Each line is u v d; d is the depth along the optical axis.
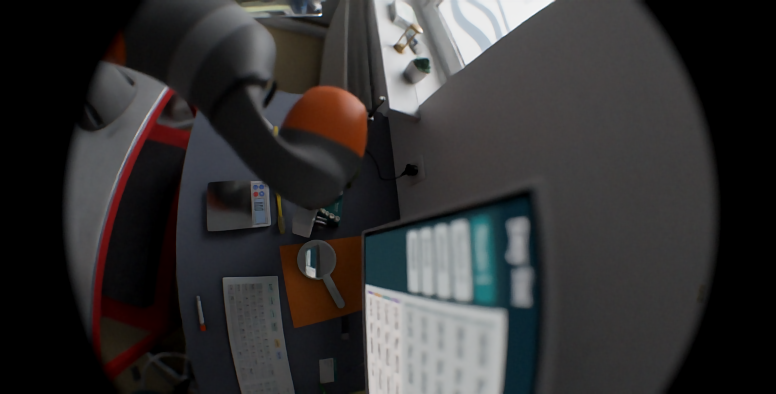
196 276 0.367
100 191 0.223
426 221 0.231
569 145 0.281
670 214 0.141
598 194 0.243
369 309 0.329
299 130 0.215
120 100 0.239
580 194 0.271
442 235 0.206
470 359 0.151
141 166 0.531
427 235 0.226
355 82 0.879
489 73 0.409
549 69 0.287
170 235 0.648
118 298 0.384
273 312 0.445
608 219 0.229
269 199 0.513
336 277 0.570
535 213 0.126
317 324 0.513
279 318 0.453
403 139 0.729
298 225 0.367
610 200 0.226
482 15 0.596
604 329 0.212
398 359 0.242
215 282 0.392
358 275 0.608
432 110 0.593
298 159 0.199
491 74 0.405
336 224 0.591
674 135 0.124
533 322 0.114
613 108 0.203
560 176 0.301
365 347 0.331
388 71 0.608
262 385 0.373
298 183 0.216
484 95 0.431
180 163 0.668
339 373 0.505
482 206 0.168
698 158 0.096
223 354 0.355
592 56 0.209
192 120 0.887
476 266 0.165
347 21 0.916
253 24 0.142
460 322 0.170
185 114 0.817
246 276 0.441
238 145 0.178
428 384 0.187
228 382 0.337
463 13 0.674
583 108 0.248
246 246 0.457
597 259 0.242
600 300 0.228
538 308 0.114
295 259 0.517
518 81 0.350
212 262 0.398
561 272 0.296
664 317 0.129
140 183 0.525
